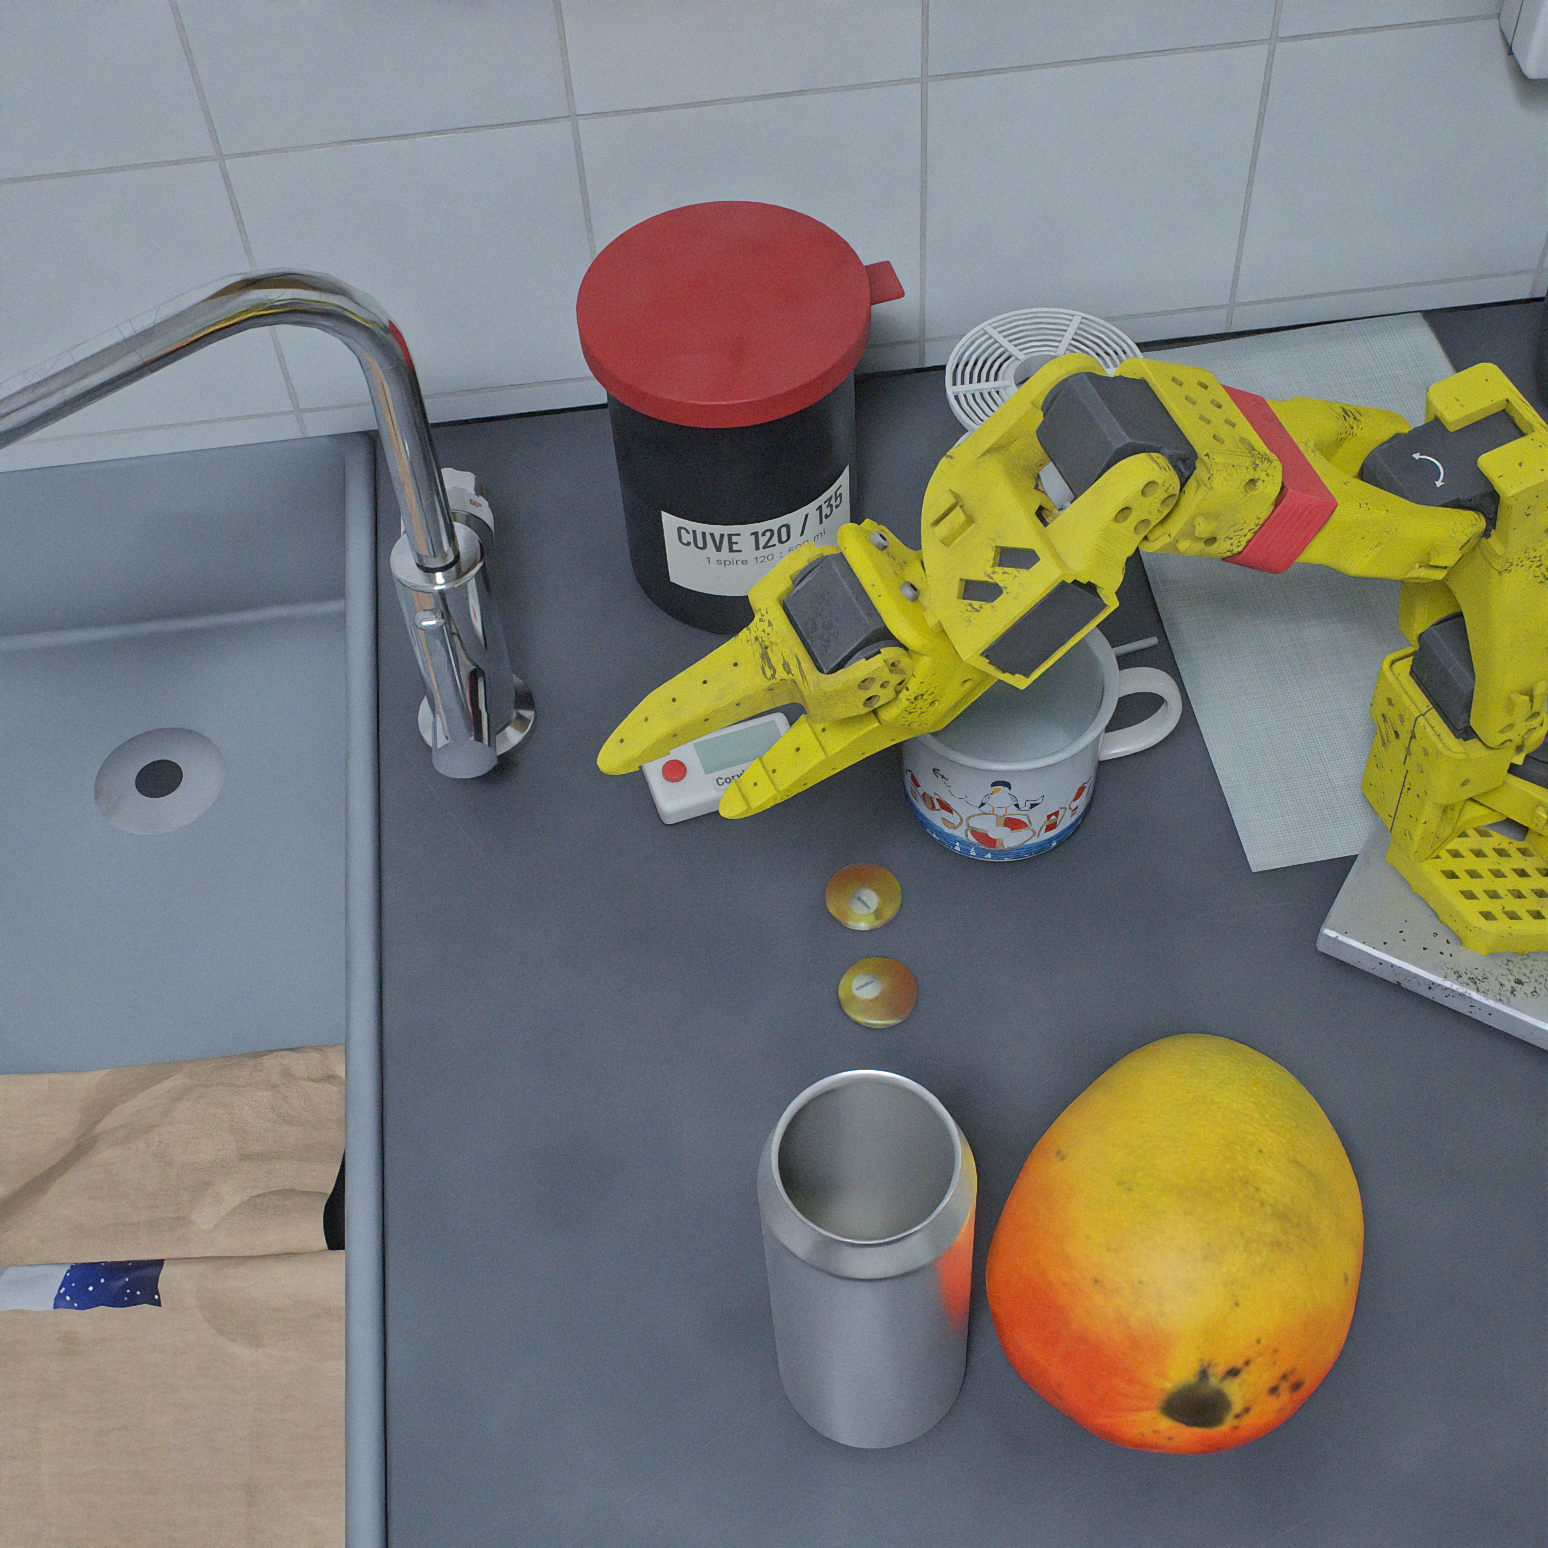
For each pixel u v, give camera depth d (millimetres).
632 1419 793
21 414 713
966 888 916
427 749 970
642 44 926
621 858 933
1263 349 1084
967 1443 782
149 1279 910
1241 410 658
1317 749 945
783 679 630
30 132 929
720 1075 872
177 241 982
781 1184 661
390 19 904
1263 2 943
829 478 943
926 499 641
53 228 969
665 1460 784
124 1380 910
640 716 638
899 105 965
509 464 1068
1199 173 1013
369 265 1004
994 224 1024
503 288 1023
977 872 920
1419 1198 827
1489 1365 789
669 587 986
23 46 896
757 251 919
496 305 1031
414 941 914
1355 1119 847
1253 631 983
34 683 1160
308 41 908
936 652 628
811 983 894
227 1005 1041
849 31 932
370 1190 851
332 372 1053
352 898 929
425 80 929
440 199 979
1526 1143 838
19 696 1155
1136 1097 745
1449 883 863
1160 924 901
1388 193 1035
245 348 1035
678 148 971
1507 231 1061
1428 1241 817
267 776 1117
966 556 626
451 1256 833
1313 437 671
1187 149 1001
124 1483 902
